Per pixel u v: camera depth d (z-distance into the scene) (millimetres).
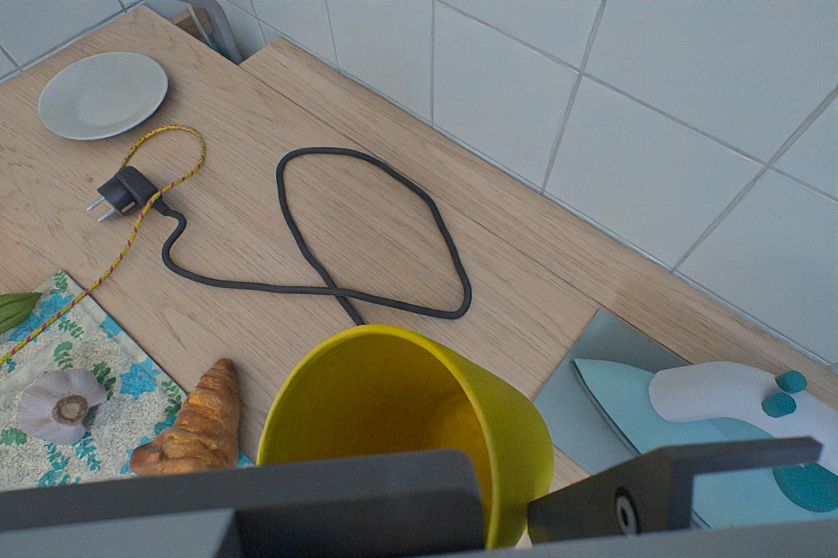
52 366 430
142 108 566
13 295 431
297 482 52
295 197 520
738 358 434
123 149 553
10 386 422
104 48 633
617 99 385
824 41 274
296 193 522
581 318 453
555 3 362
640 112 380
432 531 51
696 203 404
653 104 368
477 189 523
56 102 565
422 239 494
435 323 452
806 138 315
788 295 408
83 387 386
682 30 318
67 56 626
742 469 60
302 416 170
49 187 528
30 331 445
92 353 435
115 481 54
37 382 374
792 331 432
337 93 592
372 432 195
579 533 97
